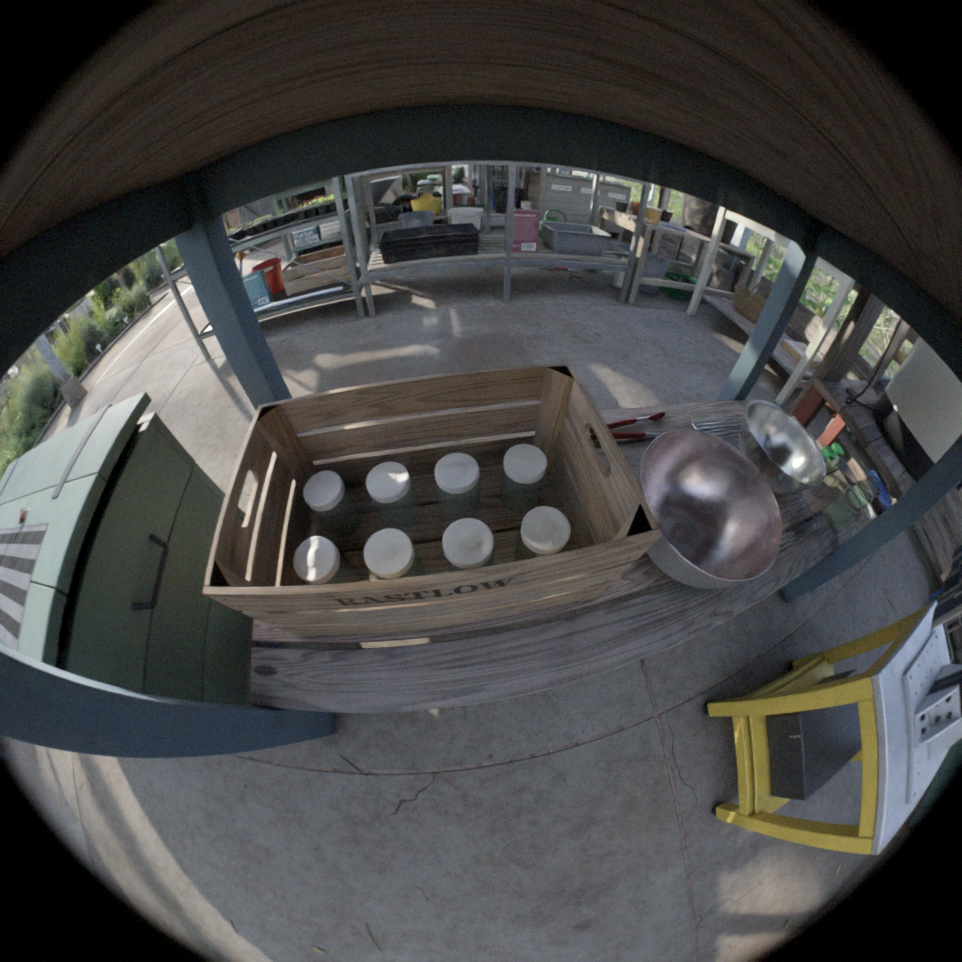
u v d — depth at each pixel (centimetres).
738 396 81.2
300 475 52.5
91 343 192.8
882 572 59.2
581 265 151.8
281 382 59.1
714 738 44.5
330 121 24.2
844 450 81.1
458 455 51.3
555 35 7.1
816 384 58.4
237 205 29.1
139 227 17.1
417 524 55.9
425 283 185.3
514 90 19.4
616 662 41.6
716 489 56.2
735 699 42.3
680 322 163.3
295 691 37.4
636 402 113.5
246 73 5.8
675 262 202.1
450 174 226.0
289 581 43.4
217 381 128.1
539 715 53.8
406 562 40.1
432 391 47.1
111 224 12.6
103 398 134.9
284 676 38.7
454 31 7.1
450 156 32.3
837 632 52.2
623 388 118.5
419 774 45.2
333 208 122.0
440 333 142.5
